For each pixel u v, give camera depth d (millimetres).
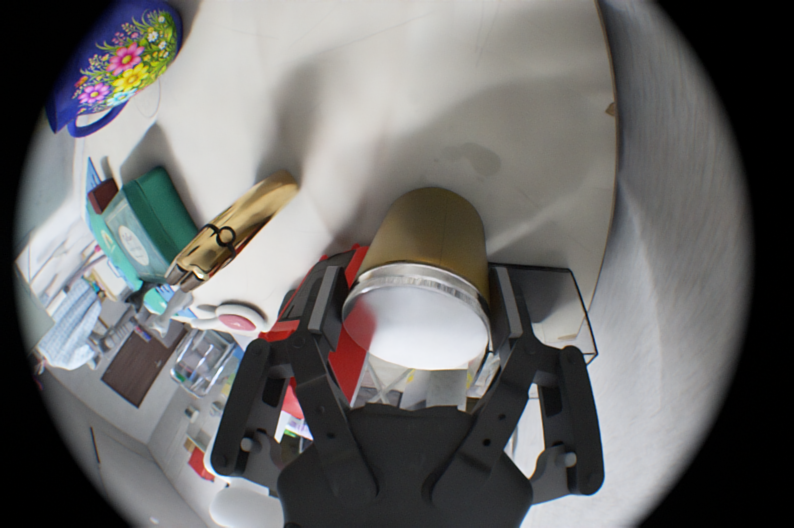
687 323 60
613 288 157
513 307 94
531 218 153
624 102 91
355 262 182
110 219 219
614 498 70
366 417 70
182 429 2688
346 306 111
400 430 66
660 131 66
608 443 117
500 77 105
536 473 55
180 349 2206
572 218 142
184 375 3738
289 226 216
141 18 58
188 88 143
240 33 111
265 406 80
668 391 64
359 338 127
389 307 103
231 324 364
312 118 148
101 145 215
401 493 51
